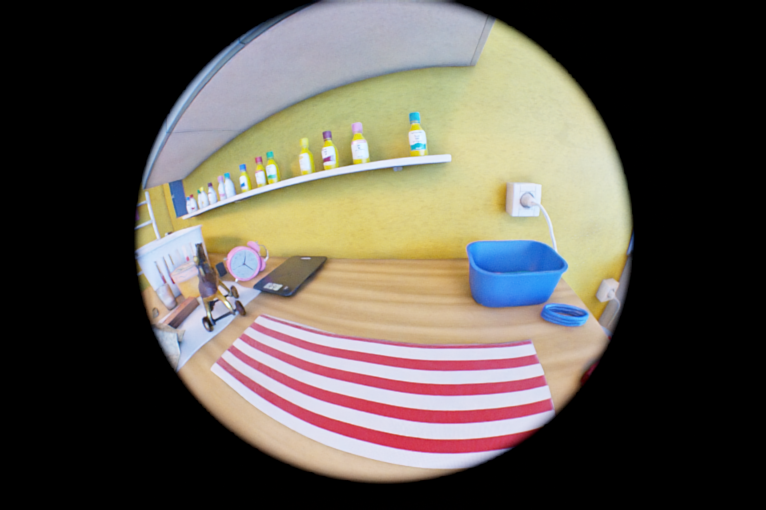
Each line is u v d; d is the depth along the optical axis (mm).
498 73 292
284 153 515
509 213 406
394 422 151
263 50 167
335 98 416
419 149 367
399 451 114
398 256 563
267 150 524
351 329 318
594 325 176
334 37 192
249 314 363
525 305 287
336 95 411
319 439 128
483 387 172
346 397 189
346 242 588
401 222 518
